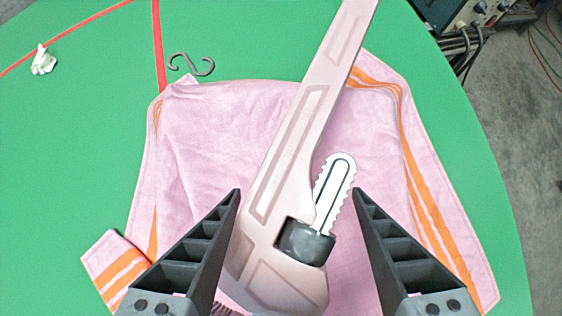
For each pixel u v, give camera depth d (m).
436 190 0.267
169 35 0.319
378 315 0.174
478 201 0.265
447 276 0.068
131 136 0.282
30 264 0.238
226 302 0.184
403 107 0.284
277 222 0.125
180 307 0.062
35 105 0.296
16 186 0.264
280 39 0.315
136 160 0.275
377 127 0.214
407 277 0.077
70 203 0.261
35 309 0.222
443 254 0.249
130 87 0.299
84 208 0.260
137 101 0.293
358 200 0.122
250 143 0.227
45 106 0.295
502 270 0.242
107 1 0.345
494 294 0.234
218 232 0.099
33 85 0.305
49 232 0.250
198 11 0.329
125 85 0.300
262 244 0.124
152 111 0.261
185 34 0.318
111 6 0.341
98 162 0.274
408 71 0.306
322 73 0.135
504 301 0.231
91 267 0.242
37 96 0.300
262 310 0.119
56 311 0.225
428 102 0.296
